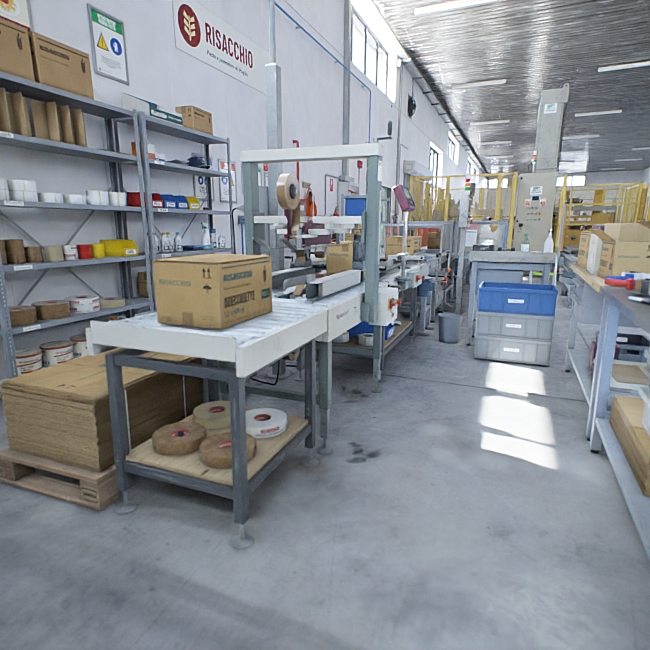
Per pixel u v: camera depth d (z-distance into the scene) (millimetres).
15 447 2118
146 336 1642
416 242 4925
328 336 2205
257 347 1583
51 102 3028
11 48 2758
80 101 3151
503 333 3934
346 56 8195
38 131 3024
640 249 2430
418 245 5040
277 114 3177
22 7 3075
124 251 3598
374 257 2562
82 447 1950
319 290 2415
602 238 2667
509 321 3897
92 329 1736
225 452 1807
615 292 2134
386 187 11612
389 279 3338
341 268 3362
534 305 3801
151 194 3773
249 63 5500
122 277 3933
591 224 11723
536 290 3762
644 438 1842
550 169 10000
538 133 9966
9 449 2143
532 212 9957
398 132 12051
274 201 3300
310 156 2578
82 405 1899
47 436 2024
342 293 2658
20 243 2920
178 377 2347
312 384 2184
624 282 2133
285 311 2107
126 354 1786
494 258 4245
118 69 3788
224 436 1941
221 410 2261
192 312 1747
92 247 3439
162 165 3895
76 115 3215
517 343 3908
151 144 3850
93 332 1737
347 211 5740
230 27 5110
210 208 4942
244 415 1629
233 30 5164
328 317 2185
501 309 3902
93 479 1898
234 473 1658
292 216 2554
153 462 1831
